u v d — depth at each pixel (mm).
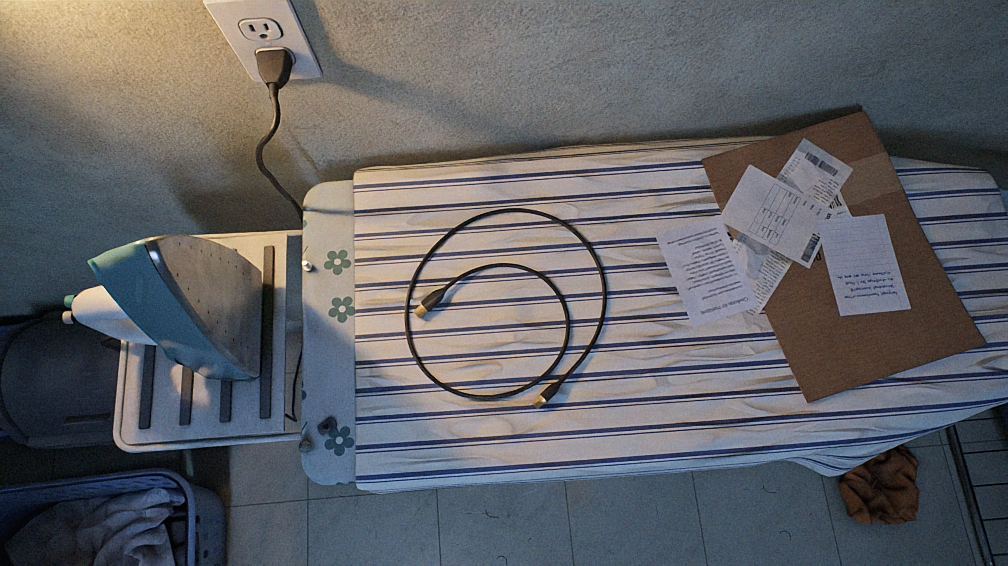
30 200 850
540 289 721
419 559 1473
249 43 582
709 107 767
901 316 705
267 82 585
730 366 694
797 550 1475
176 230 984
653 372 693
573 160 759
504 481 677
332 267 732
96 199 863
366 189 750
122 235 985
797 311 707
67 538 1403
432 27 590
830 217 738
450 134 776
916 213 743
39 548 1402
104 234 976
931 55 701
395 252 734
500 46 624
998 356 691
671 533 1487
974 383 683
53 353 1124
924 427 682
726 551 1475
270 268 741
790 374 691
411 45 612
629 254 732
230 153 777
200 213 932
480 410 682
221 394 699
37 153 741
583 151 782
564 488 1517
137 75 621
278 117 578
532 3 571
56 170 781
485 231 741
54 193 837
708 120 796
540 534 1487
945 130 877
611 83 701
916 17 636
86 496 1421
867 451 681
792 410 676
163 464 1537
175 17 551
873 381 684
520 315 712
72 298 589
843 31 647
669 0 582
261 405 695
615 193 753
